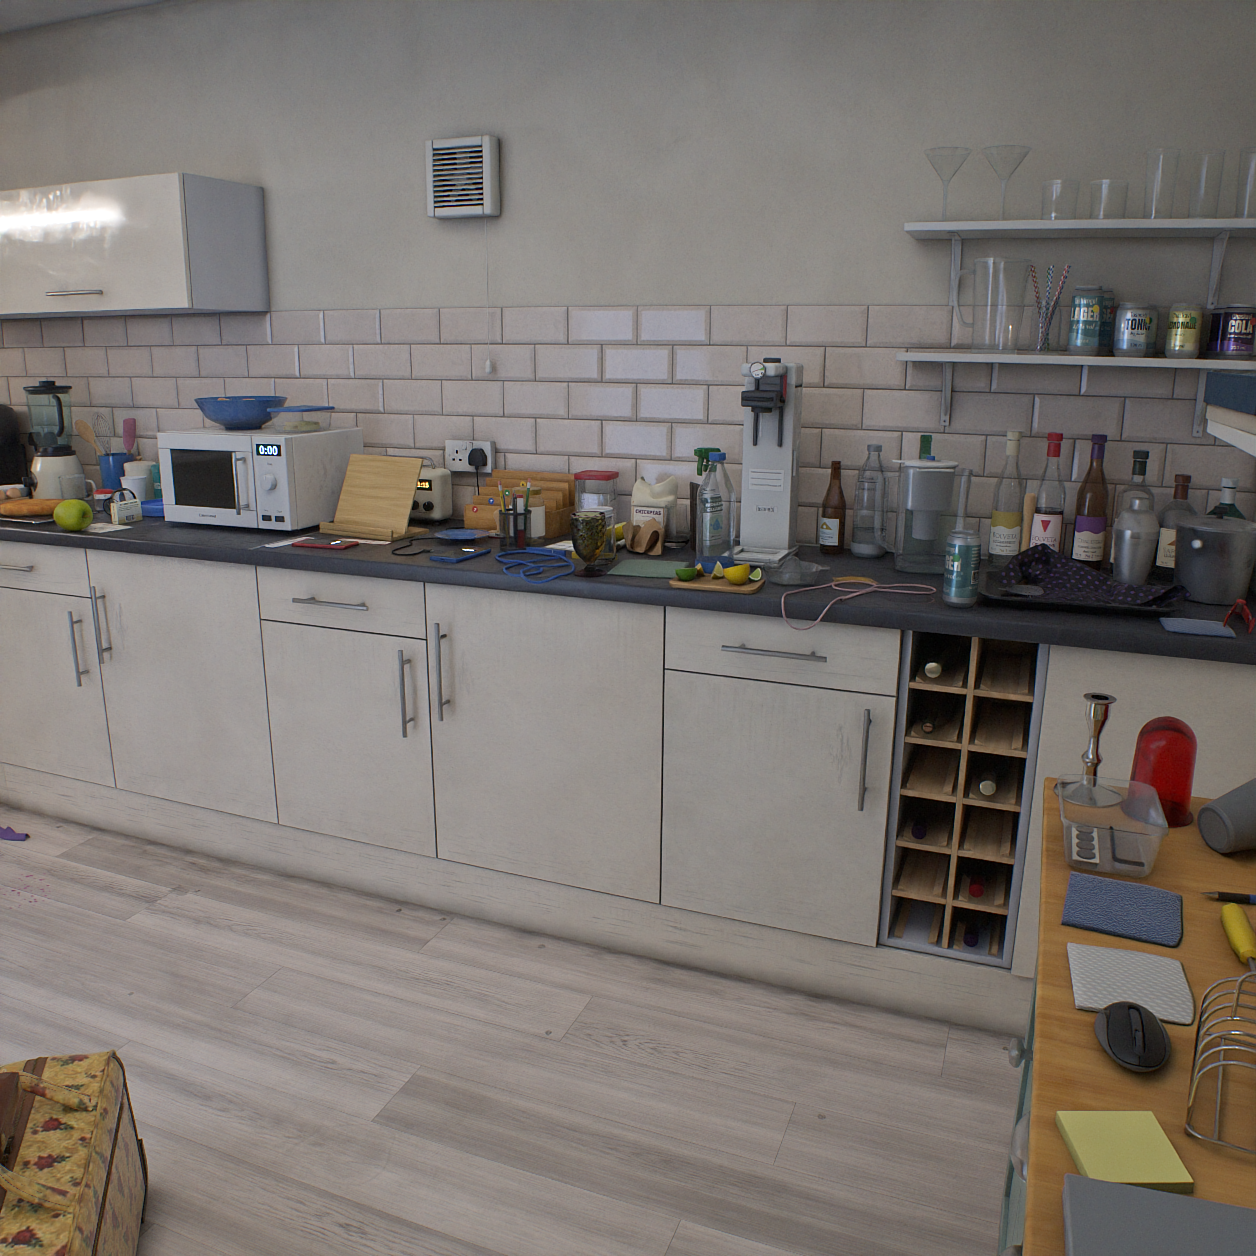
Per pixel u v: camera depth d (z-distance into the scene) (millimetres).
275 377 3195
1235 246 2208
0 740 3173
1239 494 2314
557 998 2320
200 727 2836
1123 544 2110
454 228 2867
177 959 2439
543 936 2568
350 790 2690
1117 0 2177
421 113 2823
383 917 2643
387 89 2842
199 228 2848
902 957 2244
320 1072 2064
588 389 2826
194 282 2854
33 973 2365
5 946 2470
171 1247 1634
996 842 2191
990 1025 2206
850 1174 1813
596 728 2379
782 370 2367
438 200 2832
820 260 2536
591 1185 1788
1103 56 2213
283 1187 1768
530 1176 1806
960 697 2380
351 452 2995
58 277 2992
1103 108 2238
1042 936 1069
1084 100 2247
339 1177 1794
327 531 2825
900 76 2372
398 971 2413
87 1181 1368
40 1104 1487
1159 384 2321
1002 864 2330
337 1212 1718
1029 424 2444
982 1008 2203
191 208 2813
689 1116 1957
